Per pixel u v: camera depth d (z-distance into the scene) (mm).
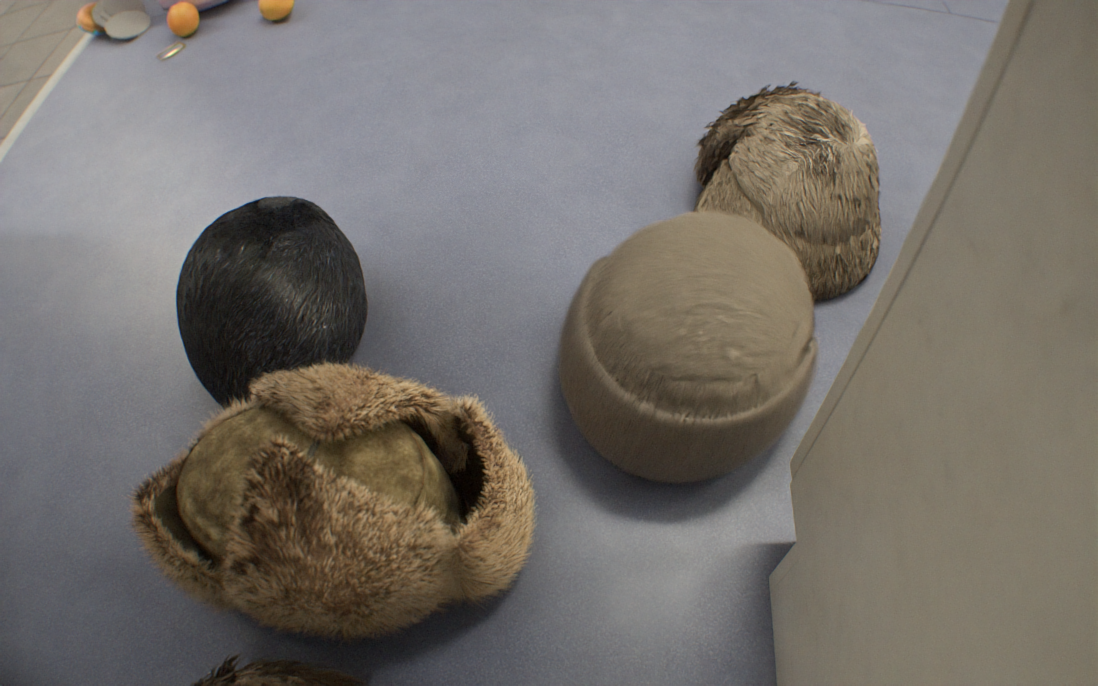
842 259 782
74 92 1128
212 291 637
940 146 992
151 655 588
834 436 479
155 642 596
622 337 612
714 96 1041
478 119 1009
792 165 756
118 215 922
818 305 818
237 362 658
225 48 1163
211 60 1143
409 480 549
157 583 630
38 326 811
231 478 536
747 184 791
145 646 593
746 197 801
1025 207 246
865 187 755
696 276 608
